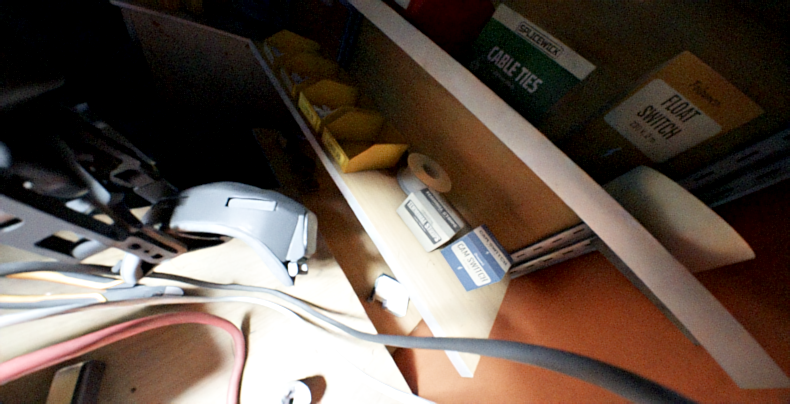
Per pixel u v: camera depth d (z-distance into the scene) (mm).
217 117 876
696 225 134
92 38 1253
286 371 280
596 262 391
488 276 368
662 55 292
